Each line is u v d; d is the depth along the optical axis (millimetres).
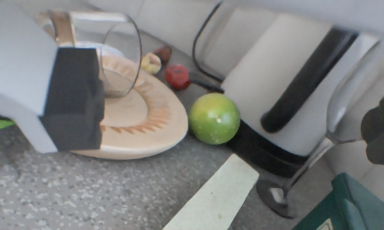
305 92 240
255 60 308
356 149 486
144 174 226
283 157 352
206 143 316
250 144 328
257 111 318
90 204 179
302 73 234
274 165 345
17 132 179
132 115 252
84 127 53
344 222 200
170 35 483
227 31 475
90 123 53
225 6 445
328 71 229
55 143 57
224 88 346
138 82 293
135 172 222
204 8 448
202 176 269
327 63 222
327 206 235
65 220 161
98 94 61
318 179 443
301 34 270
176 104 293
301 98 244
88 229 167
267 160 339
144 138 222
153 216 203
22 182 159
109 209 185
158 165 244
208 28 473
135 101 271
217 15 456
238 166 229
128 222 187
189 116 292
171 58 452
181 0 439
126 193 203
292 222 307
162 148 230
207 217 168
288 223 301
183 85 354
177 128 261
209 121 277
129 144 207
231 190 201
